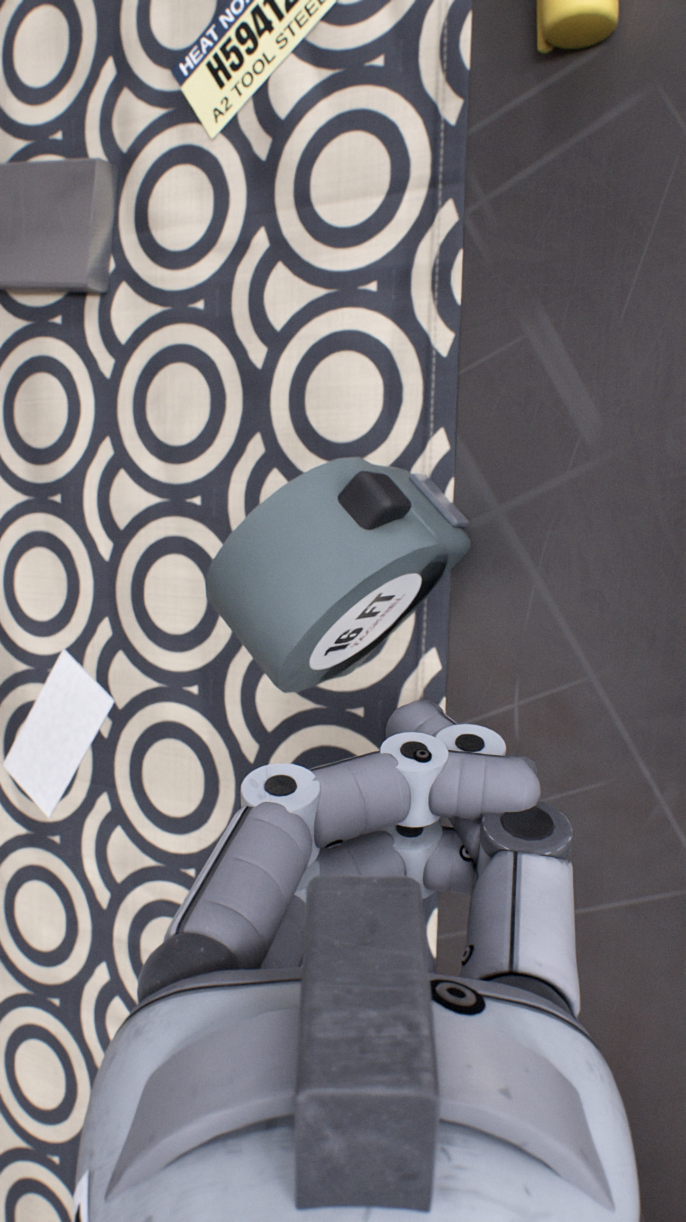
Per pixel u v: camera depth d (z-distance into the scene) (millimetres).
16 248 419
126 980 432
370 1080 96
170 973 143
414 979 108
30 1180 471
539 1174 113
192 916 153
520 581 333
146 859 422
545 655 330
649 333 307
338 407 362
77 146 416
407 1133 98
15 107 432
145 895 424
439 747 195
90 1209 120
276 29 363
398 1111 96
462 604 344
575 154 315
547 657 330
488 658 340
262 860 164
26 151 430
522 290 326
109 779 430
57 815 447
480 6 327
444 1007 129
